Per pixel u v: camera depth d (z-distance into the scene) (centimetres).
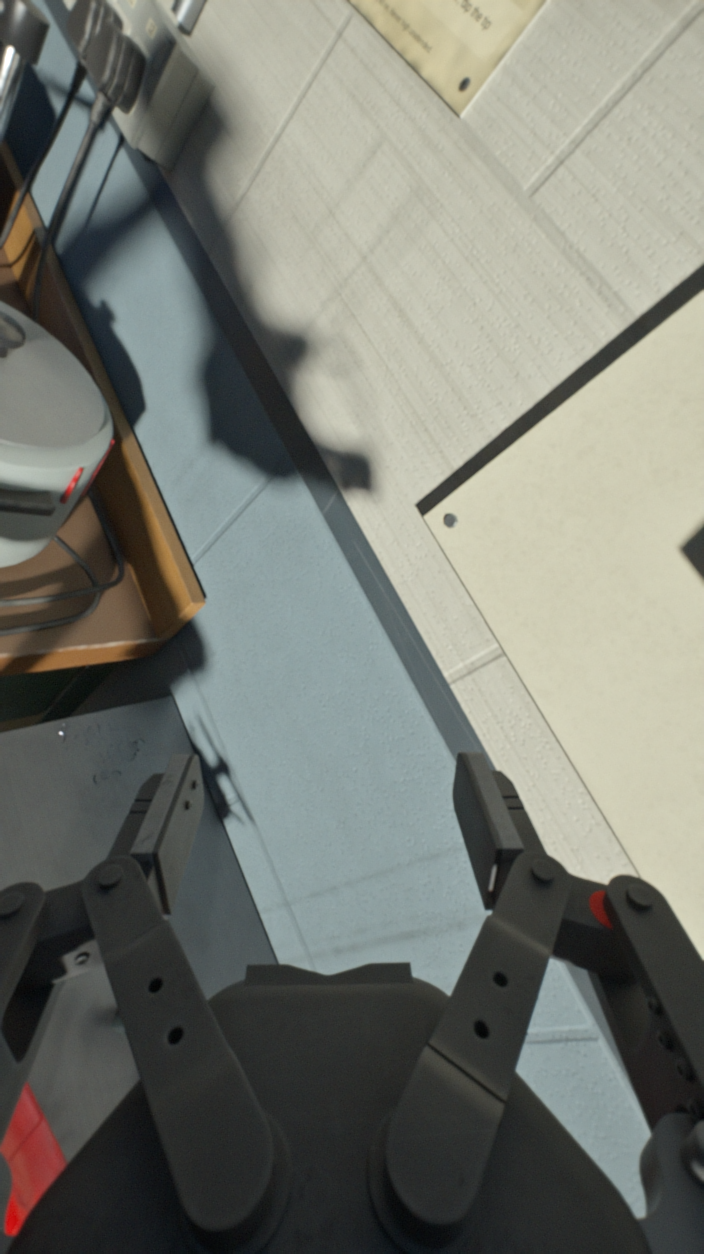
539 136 28.6
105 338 57.0
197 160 46.1
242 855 47.7
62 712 58.8
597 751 27.2
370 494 36.8
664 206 25.3
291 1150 6.9
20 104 66.6
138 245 52.3
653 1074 8.7
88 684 54.8
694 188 24.5
